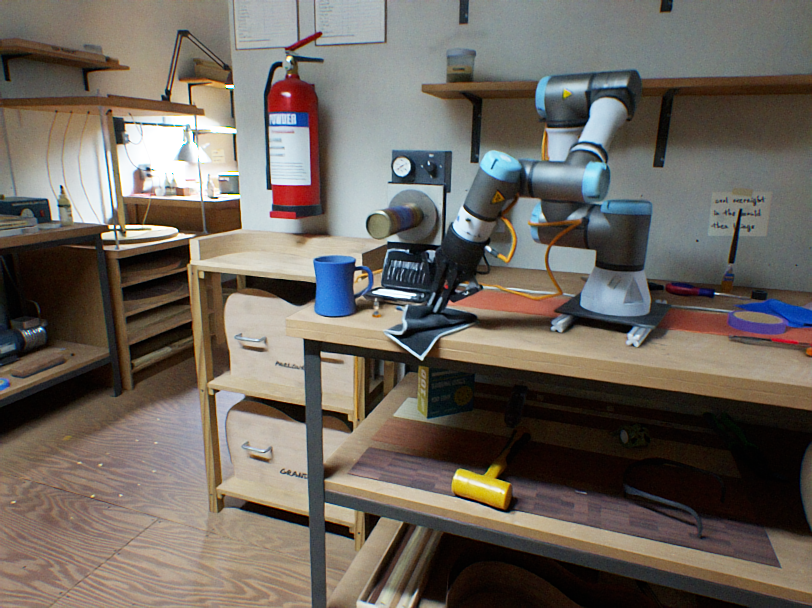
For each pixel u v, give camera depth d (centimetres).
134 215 348.1
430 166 129.5
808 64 126.9
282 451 181.5
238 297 172.3
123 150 345.6
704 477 120.9
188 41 387.5
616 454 129.5
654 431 141.2
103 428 243.8
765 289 138.5
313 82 168.2
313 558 123.6
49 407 262.5
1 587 155.2
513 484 117.0
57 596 152.4
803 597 89.9
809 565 95.5
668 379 86.0
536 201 154.6
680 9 132.5
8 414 255.0
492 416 147.2
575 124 101.3
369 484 116.5
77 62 291.7
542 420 145.5
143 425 247.1
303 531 180.2
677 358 89.8
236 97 178.3
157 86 365.7
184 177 397.9
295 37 165.7
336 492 117.2
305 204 163.2
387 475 119.5
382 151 166.2
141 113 298.4
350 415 160.3
